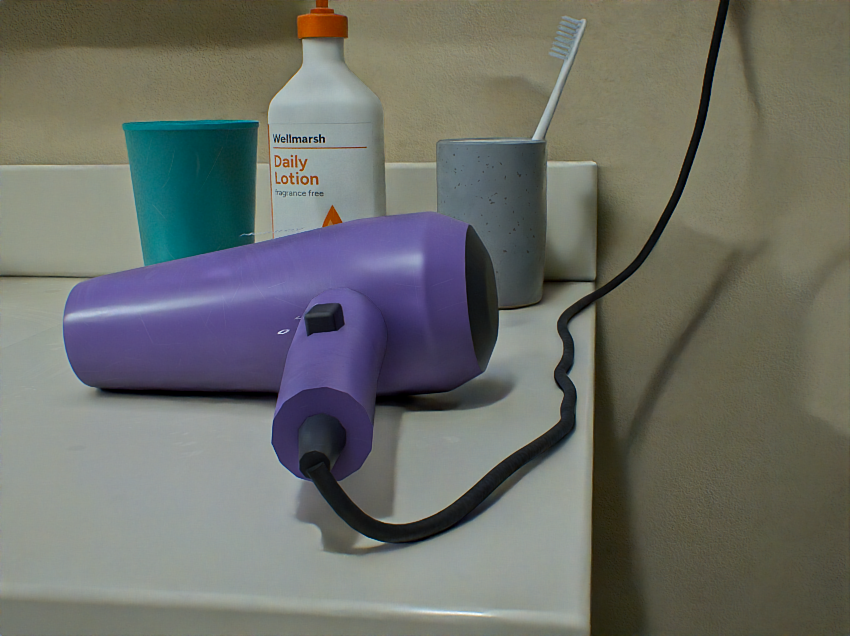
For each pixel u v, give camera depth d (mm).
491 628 299
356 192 736
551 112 718
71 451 444
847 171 795
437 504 379
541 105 820
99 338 507
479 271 481
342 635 307
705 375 840
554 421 473
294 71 844
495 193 700
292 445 352
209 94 858
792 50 785
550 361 579
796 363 828
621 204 825
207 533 357
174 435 462
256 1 839
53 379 560
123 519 371
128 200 864
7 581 325
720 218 816
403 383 486
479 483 374
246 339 487
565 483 397
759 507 853
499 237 706
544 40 811
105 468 423
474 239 491
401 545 345
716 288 826
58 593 319
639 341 843
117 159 881
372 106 733
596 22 803
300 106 732
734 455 848
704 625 879
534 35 811
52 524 368
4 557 342
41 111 883
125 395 527
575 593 310
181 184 627
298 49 841
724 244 819
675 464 857
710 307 829
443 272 469
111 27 860
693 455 853
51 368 583
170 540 352
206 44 851
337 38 735
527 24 811
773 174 804
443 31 821
